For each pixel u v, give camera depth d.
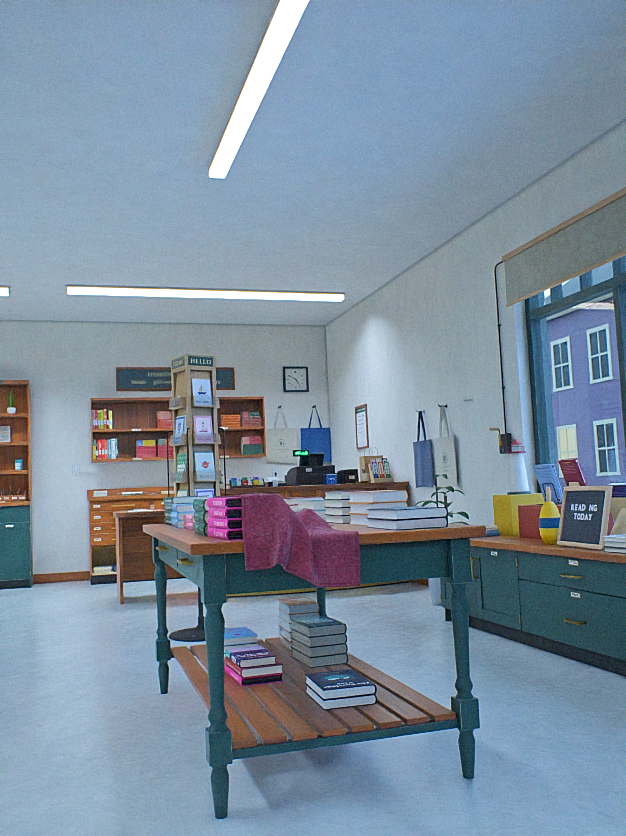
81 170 4.735
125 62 3.565
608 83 3.936
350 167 4.873
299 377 9.469
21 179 4.823
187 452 4.898
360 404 8.500
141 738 2.915
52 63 3.541
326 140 4.476
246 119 4.029
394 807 2.192
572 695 3.237
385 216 5.796
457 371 6.343
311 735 2.260
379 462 7.248
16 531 8.051
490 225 5.801
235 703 2.606
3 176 4.764
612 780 2.306
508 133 4.476
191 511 3.181
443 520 2.432
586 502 3.853
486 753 2.595
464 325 6.217
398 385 7.499
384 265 7.097
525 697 3.243
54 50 3.438
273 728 2.313
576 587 3.742
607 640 3.524
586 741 2.663
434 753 2.620
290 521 2.241
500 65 3.729
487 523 5.918
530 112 4.226
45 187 4.968
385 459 7.308
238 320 9.133
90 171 4.756
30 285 7.238
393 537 2.324
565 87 3.964
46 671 4.112
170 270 6.962
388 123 4.294
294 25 3.217
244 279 7.368
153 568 6.936
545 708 3.073
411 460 7.238
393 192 5.323
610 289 4.676
